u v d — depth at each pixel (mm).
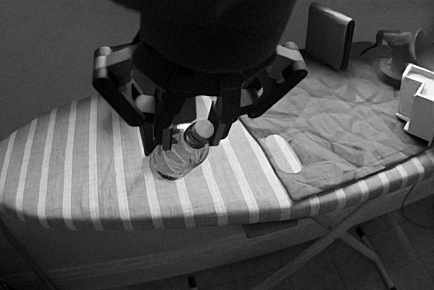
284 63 209
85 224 370
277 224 416
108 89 187
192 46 140
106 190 395
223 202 385
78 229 376
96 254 1037
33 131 477
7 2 468
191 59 147
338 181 401
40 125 488
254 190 397
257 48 146
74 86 631
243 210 380
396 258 1248
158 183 405
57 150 446
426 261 1219
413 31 772
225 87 195
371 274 1205
